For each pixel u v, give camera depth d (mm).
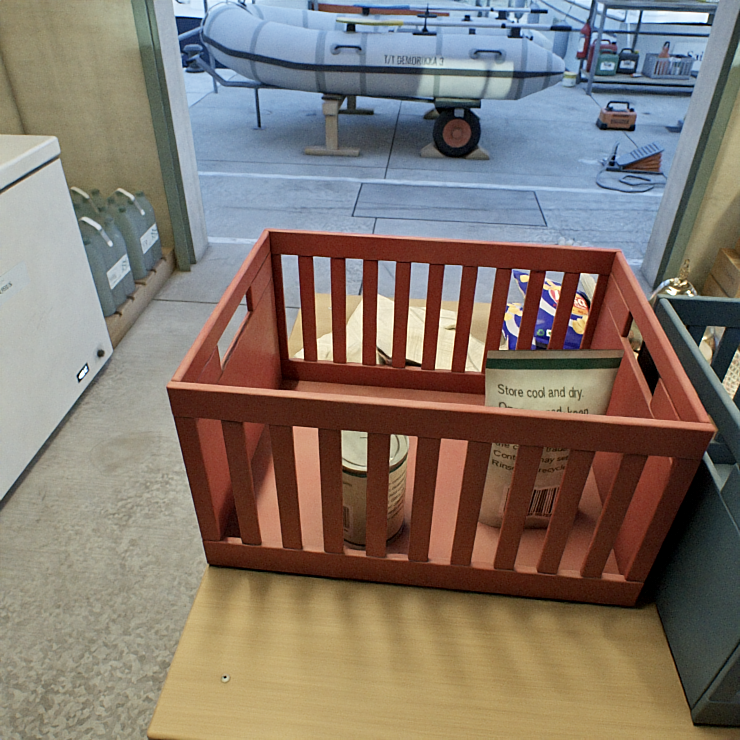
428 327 743
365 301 731
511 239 3291
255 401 453
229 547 561
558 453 548
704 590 463
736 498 427
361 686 493
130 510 1732
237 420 467
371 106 5701
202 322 2556
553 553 520
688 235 2607
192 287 2801
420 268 2992
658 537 495
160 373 2262
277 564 568
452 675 501
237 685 492
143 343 2422
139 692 1318
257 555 564
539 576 538
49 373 1887
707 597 458
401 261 695
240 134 4869
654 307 588
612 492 470
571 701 485
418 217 3518
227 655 512
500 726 469
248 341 639
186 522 1701
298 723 469
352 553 551
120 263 2407
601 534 499
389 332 833
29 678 1337
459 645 523
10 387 1703
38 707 1287
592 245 3247
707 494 468
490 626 538
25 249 1729
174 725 466
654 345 530
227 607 549
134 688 1325
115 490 1792
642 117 5559
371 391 795
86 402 2118
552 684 496
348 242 688
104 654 1386
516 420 437
